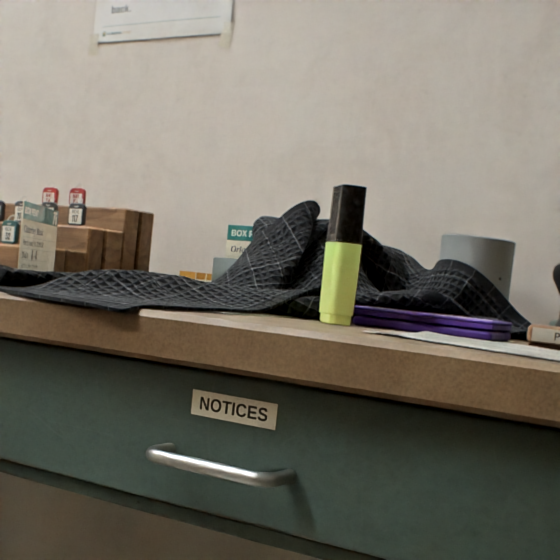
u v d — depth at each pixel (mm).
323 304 758
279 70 1206
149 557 1375
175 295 775
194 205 1292
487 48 1056
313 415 613
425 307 803
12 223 1108
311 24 1176
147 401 685
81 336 683
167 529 1354
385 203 1140
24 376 751
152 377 681
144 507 706
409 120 1115
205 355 625
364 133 1148
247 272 877
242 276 876
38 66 1433
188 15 1274
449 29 1079
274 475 603
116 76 1351
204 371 657
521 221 1052
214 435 656
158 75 1311
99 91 1370
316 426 612
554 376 503
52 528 1477
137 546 1386
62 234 1116
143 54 1322
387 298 793
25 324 713
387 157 1134
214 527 673
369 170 1149
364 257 939
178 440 673
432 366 541
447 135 1091
